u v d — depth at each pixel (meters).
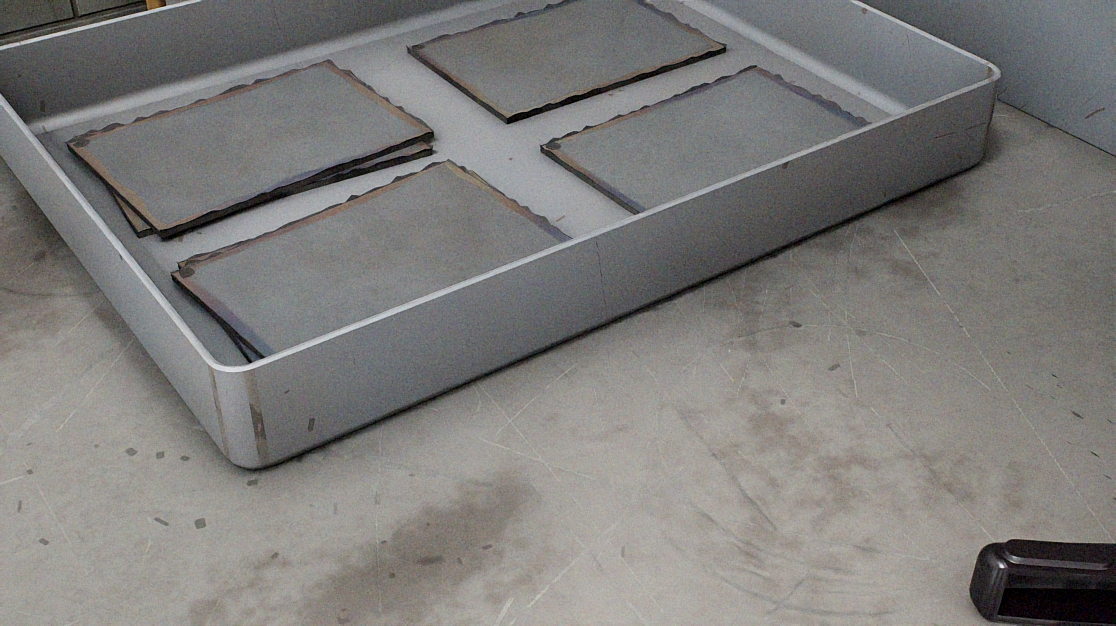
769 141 0.678
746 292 0.586
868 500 0.484
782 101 0.712
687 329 0.564
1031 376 0.540
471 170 0.654
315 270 0.580
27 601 0.445
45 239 0.617
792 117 0.698
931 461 0.500
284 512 0.478
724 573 0.456
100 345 0.555
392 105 0.700
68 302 0.578
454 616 0.440
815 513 0.479
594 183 0.645
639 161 0.661
